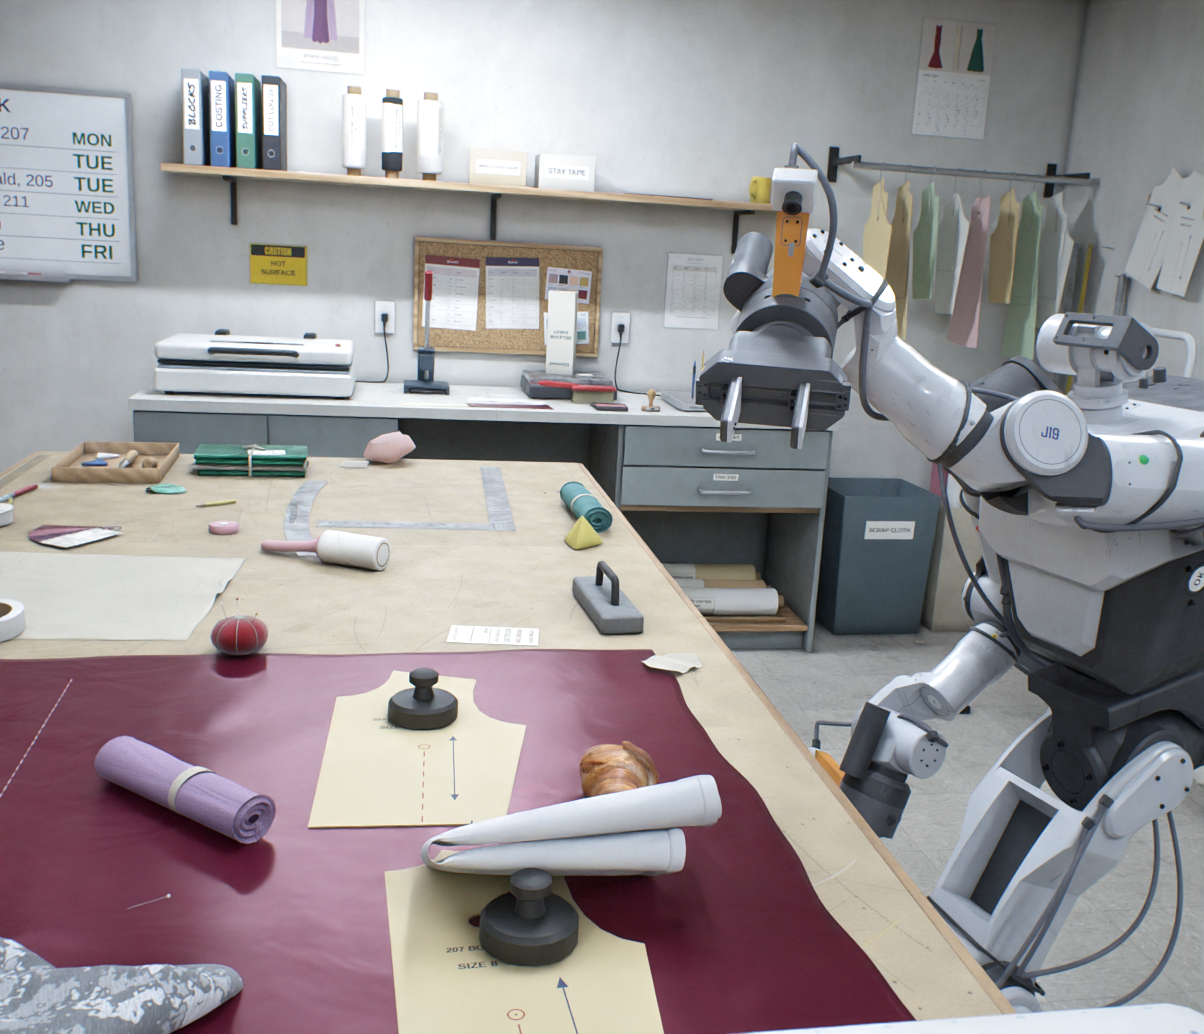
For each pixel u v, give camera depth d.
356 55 4.222
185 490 2.348
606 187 4.489
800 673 4.192
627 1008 0.842
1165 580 1.273
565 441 4.652
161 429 3.793
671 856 0.945
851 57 4.542
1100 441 1.099
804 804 1.174
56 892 0.947
